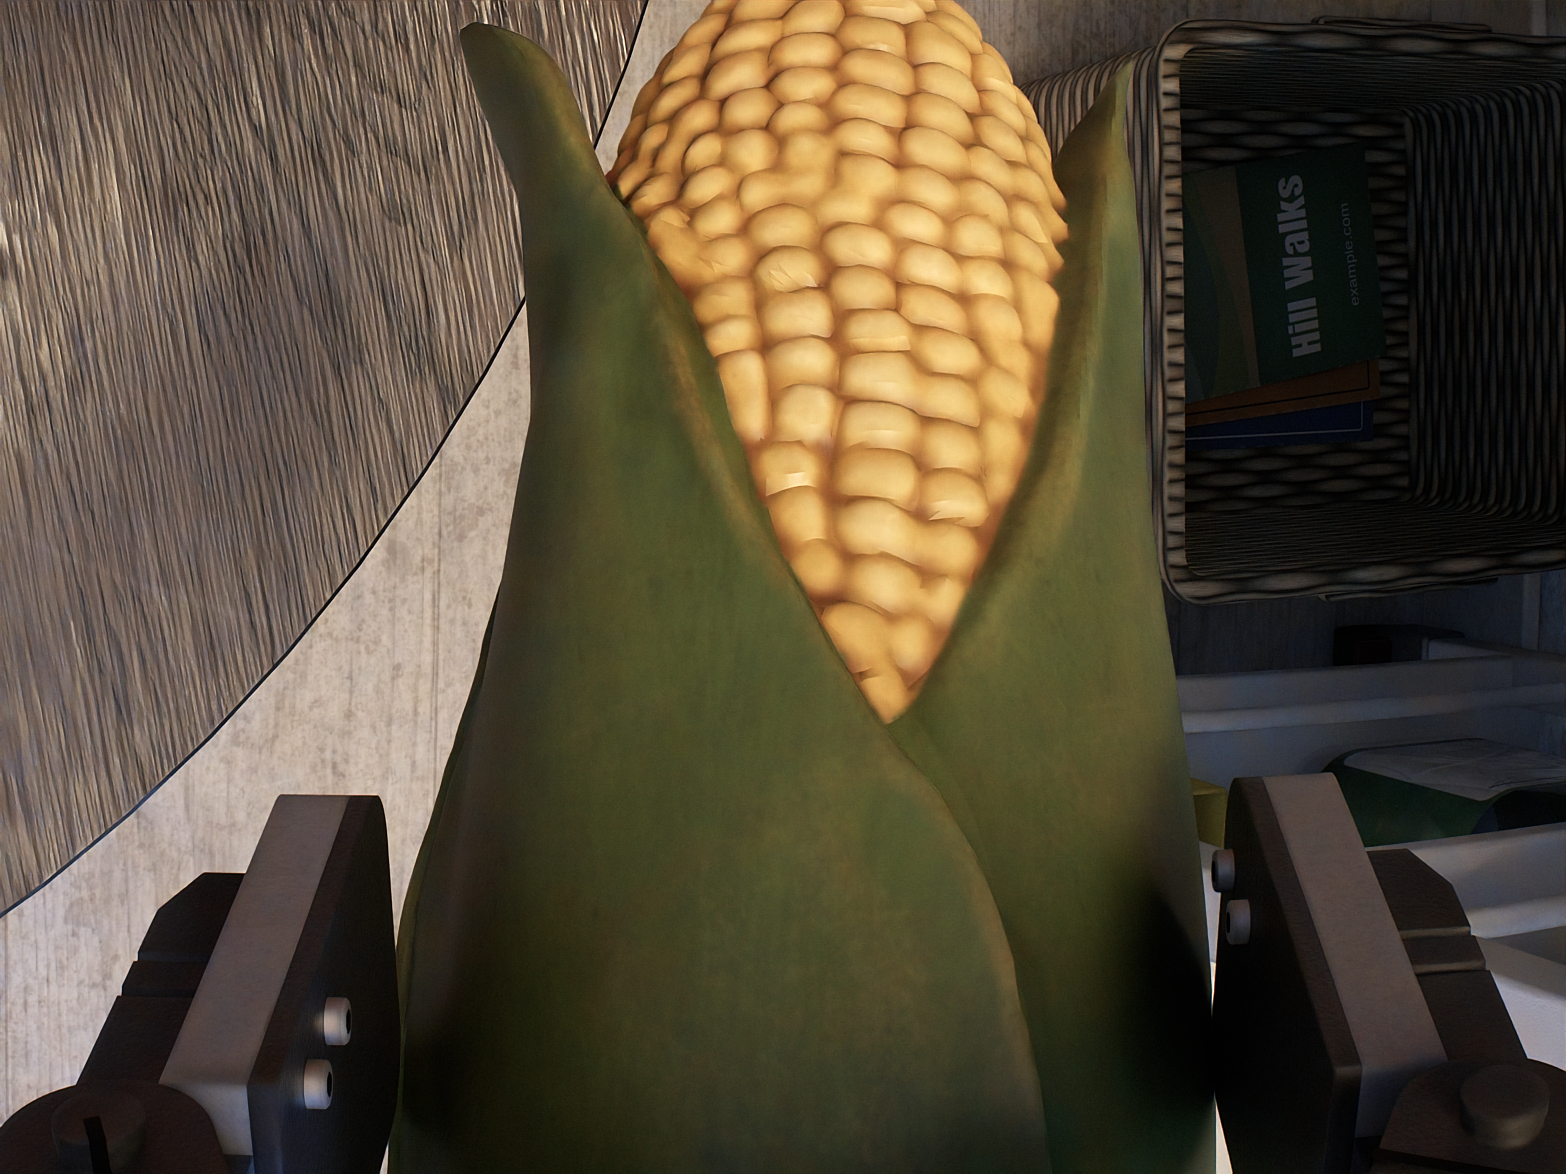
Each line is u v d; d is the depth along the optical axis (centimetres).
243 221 50.7
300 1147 13.4
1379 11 120.7
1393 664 102.9
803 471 16.2
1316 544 104.4
